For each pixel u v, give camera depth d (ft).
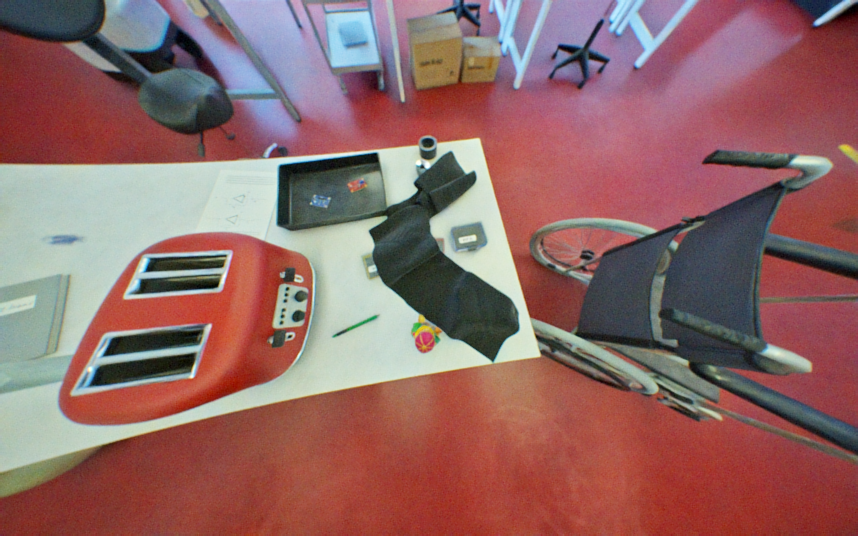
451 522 3.172
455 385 3.696
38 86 5.787
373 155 2.107
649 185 5.029
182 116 3.256
